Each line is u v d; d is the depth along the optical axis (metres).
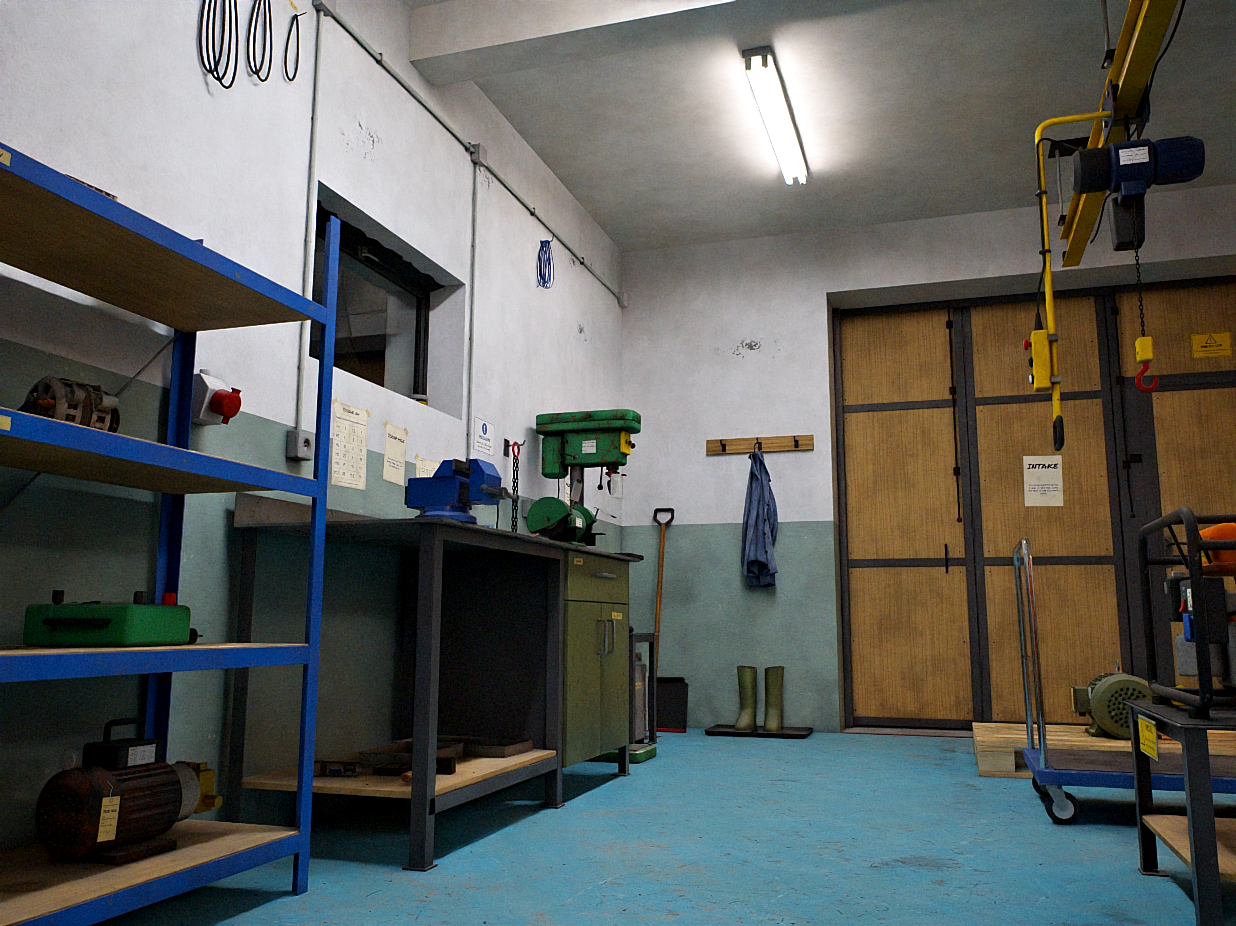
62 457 2.026
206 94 2.848
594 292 6.061
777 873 2.525
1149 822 2.468
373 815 3.258
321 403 2.480
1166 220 5.653
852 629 6.213
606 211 5.988
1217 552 2.119
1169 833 2.338
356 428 3.505
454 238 4.300
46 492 2.278
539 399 5.141
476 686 3.599
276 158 3.143
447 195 4.255
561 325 5.495
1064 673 5.815
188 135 2.771
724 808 3.408
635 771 4.248
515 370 4.863
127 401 2.518
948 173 5.463
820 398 6.099
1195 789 1.998
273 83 3.145
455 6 3.957
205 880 2.020
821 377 6.117
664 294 6.512
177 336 2.660
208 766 2.734
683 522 6.244
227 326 2.625
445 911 2.181
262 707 2.960
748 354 6.279
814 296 6.206
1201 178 5.510
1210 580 2.106
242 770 2.736
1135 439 5.882
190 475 2.269
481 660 3.609
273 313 2.513
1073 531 5.914
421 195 4.036
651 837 2.942
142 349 2.574
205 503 2.769
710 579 6.138
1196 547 2.095
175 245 2.020
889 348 6.404
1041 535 5.964
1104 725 4.210
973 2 3.960
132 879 1.881
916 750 4.996
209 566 2.773
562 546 3.469
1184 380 5.845
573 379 5.639
